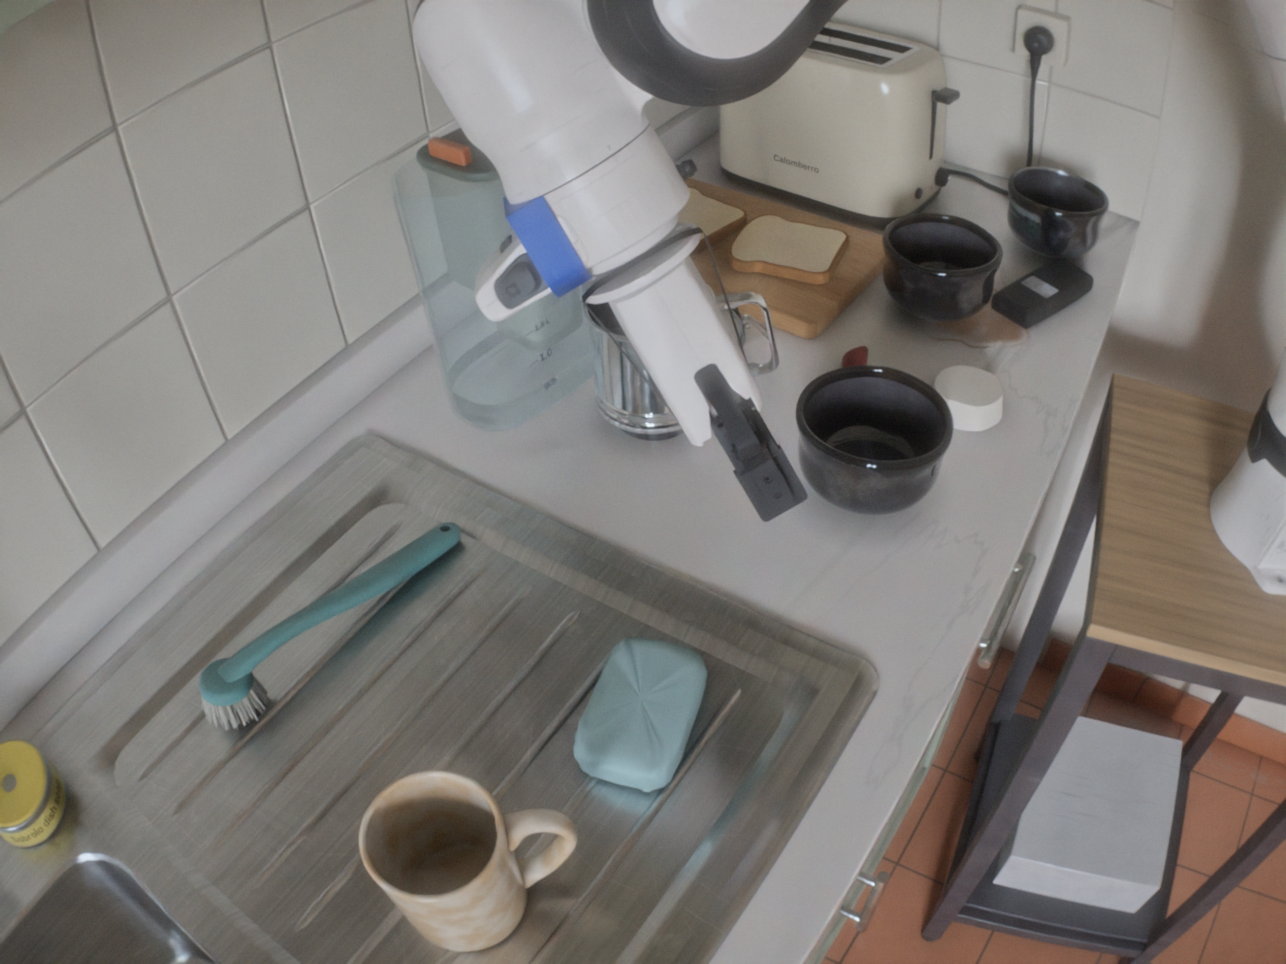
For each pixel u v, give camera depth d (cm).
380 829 49.4
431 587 72.6
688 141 123.5
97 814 57.0
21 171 52.0
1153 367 119.5
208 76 63.1
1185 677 74.2
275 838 57.1
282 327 79.6
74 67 52.2
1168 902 115.6
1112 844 114.3
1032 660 131.5
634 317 50.2
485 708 64.3
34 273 56.3
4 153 50.0
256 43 65.4
